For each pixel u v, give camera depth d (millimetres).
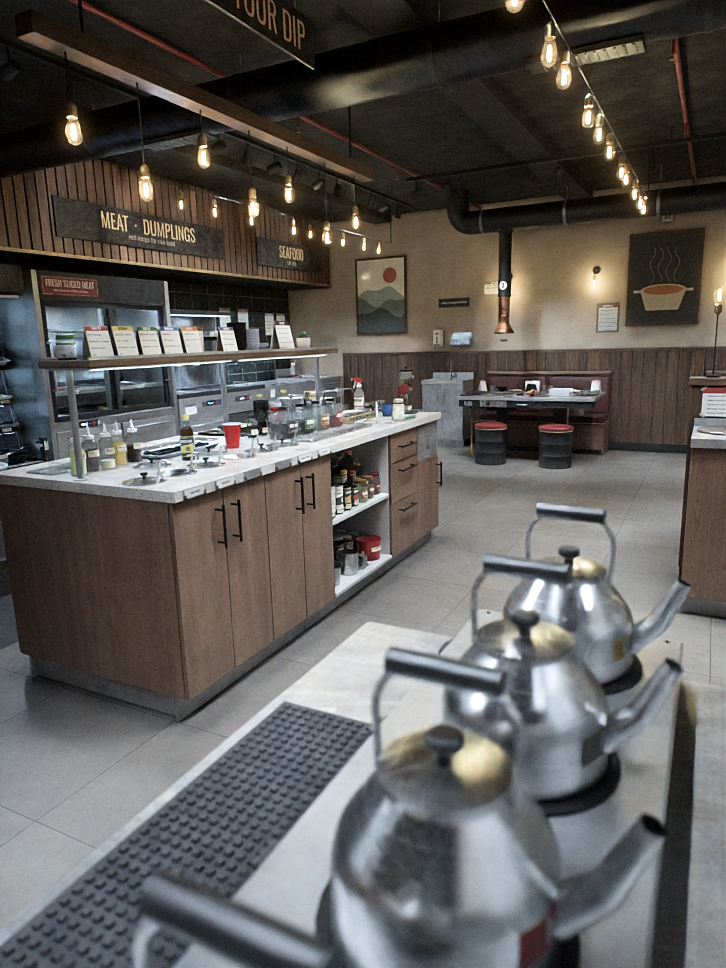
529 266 8228
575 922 438
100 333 2524
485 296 8546
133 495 2411
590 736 627
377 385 9474
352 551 3796
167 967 542
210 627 2578
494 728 626
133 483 2549
